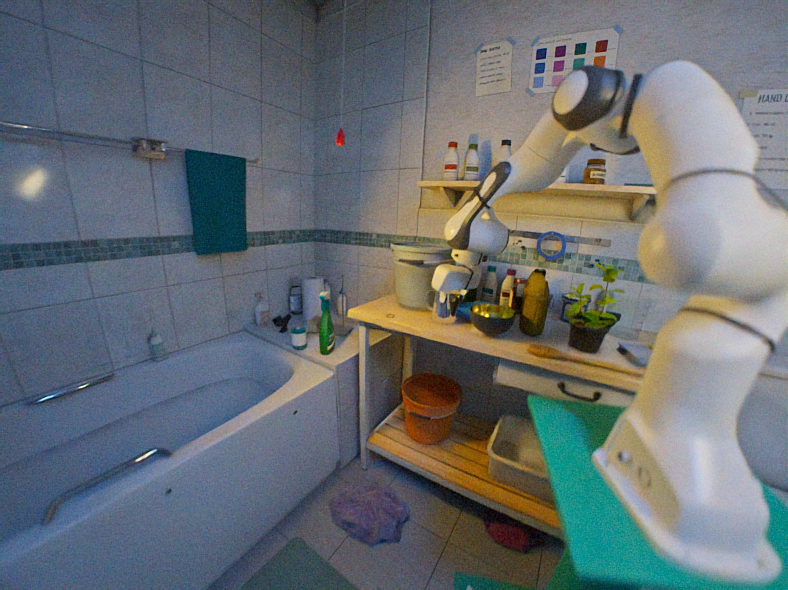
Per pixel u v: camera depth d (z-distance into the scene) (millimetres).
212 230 1151
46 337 781
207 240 1137
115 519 513
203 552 706
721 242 220
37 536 410
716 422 280
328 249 1721
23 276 715
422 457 1133
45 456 760
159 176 986
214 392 1248
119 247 921
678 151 296
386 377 1486
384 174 1410
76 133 718
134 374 977
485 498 959
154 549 589
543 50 938
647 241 280
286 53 1310
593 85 370
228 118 1158
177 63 940
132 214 937
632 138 428
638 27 780
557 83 945
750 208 224
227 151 1191
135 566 553
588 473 365
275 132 1374
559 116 429
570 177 1003
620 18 797
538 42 939
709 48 703
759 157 702
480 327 839
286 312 1675
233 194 1189
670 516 268
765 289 245
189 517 661
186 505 651
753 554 236
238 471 782
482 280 1270
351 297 1705
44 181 718
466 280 915
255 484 844
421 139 1268
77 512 464
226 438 720
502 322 806
